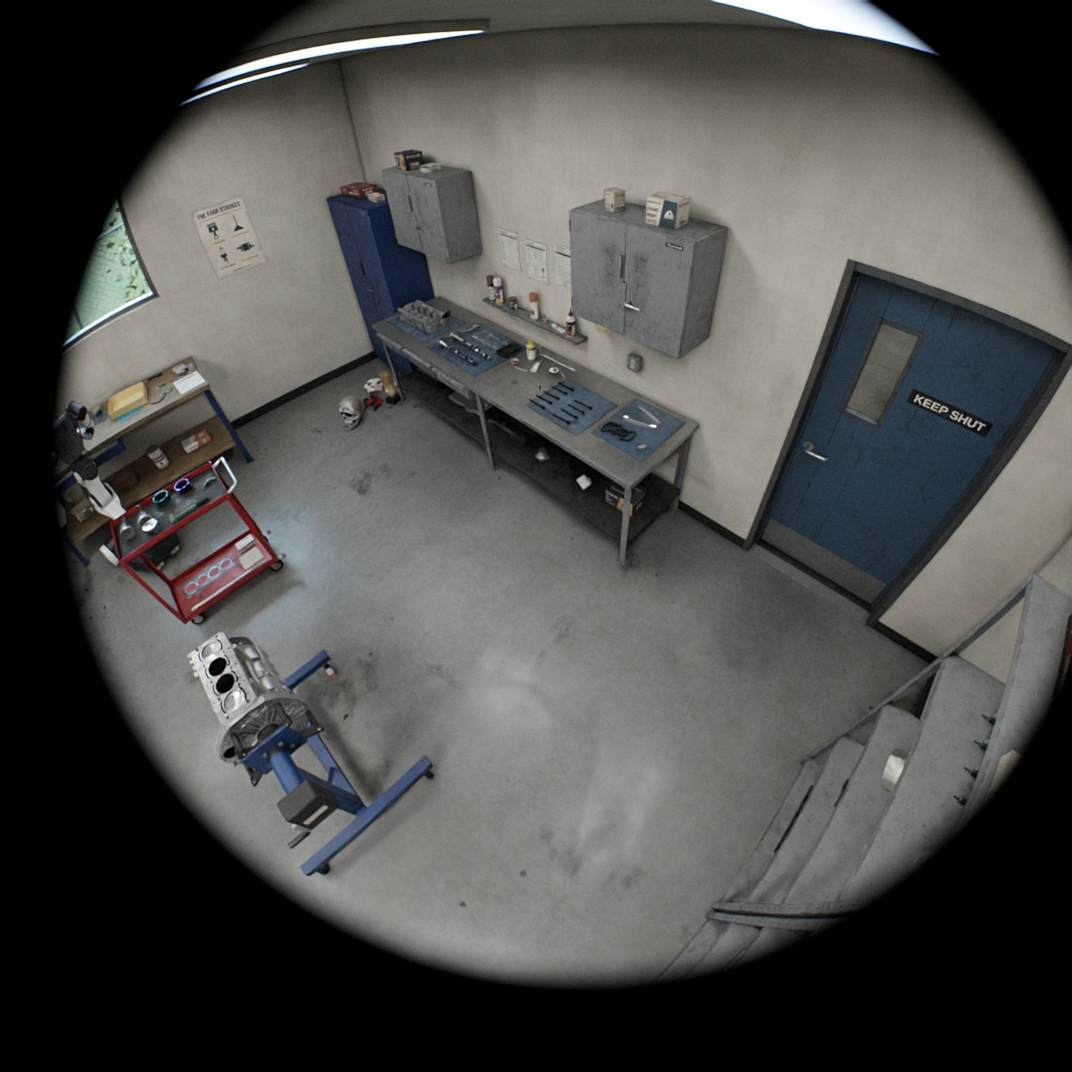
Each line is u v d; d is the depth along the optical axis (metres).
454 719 2.568
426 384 4.516
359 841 2.089
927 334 1.984
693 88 1.963
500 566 3.321
